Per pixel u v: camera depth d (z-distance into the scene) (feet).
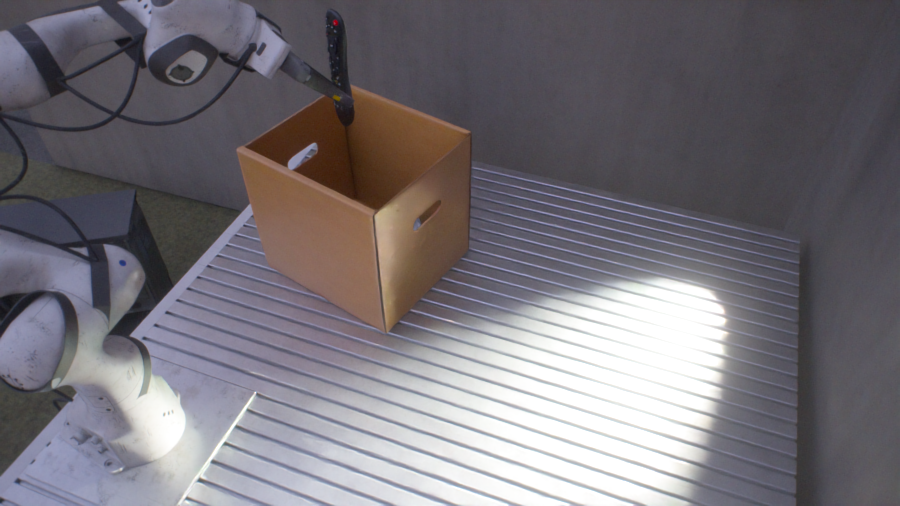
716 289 5.009
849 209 4.681
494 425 4.173
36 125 3.204
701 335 4.688
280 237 4.704
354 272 4.388
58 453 3.996
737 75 5.652
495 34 6.134
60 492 3.853
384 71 6.814
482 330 4.711
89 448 3.986
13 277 3.177
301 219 4.387
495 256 5.248
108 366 3.387
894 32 4.660
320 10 6.580
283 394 4.328
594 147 6.593
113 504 3.775
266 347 4.596
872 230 4.144
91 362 3.261
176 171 9.019
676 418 4.214
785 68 5.483
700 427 4.173
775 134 5.889
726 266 5.164
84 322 3.188
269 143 4.569
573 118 6.452
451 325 4.739
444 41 6.356
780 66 5.486
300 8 6.641
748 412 4.247
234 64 3.523
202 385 4.341
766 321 4.777
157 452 3.953
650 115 6.163
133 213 6.893
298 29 6.818
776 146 5.960
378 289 4.336
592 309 4.850
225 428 4.119
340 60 3.974
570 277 5.112
